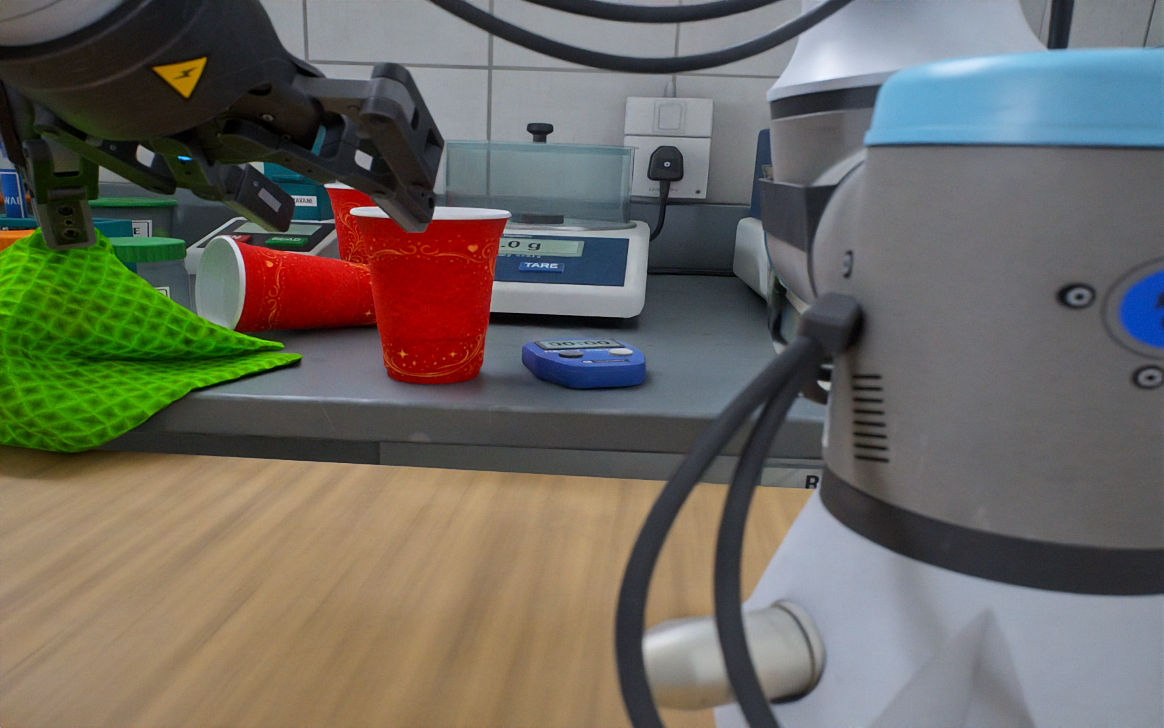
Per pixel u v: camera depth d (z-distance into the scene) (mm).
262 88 280
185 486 399
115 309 448
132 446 1115
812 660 204
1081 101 155
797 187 267
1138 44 718
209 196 363
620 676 155
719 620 163
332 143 331
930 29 265
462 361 476
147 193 1035
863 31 273
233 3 259
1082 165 157
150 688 249
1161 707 179
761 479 494
